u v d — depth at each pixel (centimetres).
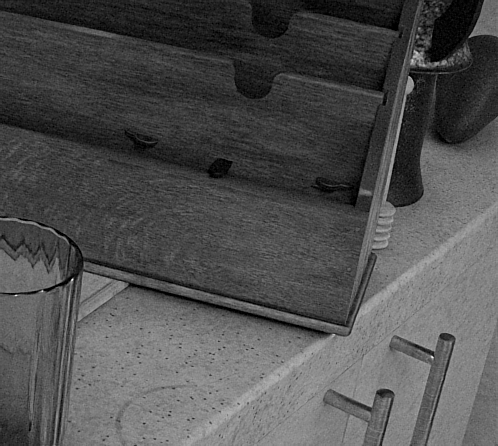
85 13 69.2
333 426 85.1
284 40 67.2
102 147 67.8
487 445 121.1
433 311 94.9
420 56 79.0
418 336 94.0
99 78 68.3
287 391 66.4
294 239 66.6
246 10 67.0
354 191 67.5
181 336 66.5
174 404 60.9
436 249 80.2
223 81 66.7
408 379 95.8
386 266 77.0
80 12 69.3
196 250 68.2
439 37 78.3
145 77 67.7
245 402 62.4
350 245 66.0
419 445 89.8
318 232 66.1
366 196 65.4
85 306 67.0
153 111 68.3
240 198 66.4
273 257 67.3
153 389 61.8
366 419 80.0
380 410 79.1
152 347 65.2
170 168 66.9
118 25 69.0
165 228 68.1
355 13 67.8
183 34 68.4
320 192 68.0
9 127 68.4
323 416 82.6
